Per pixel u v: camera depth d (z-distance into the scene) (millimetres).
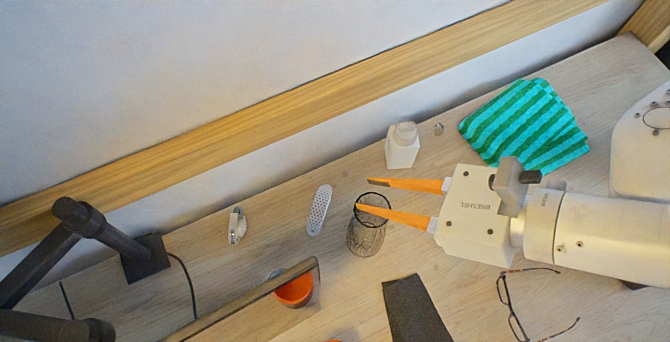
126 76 604
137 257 921
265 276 959
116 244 828
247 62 689
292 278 437
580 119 1096
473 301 929
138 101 655
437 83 1043
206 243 990
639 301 922
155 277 962
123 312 934
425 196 1024
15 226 709
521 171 426
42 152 658
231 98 748
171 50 600
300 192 1034
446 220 495
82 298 947
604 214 414
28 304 944
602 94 1123
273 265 968
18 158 646
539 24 916
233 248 985
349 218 1007
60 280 964
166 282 957
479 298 931
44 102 580
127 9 518
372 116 1040
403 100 1040
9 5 455
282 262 970
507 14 850
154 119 706
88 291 953
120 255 975
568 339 896
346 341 903
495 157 1026
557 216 439
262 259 974
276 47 689
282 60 722
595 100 1117
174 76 645
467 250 495
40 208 711
